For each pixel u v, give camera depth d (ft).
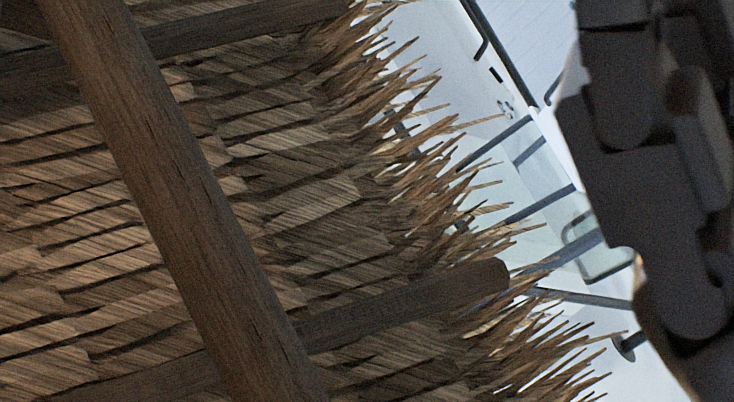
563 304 23.908
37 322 11.325
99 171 12.023
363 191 12.593
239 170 12.362
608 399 23.795
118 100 10.632
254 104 12.696
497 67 28.432
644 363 25.262
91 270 11.570
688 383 1.303
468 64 27.624
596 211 1.254
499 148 25.195
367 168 12.572
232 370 9.938
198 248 10.185
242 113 12.686
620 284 26.578
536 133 27.892
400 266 12.241
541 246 24.055
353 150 12.707
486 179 24.111
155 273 11.720
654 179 1.231
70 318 11.404
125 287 11.592
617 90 1.203
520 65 68.790
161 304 11.578
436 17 27.903
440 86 26.290
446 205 12.263
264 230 12.149
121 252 11.778
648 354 25.663
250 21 12.677
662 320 1.301
